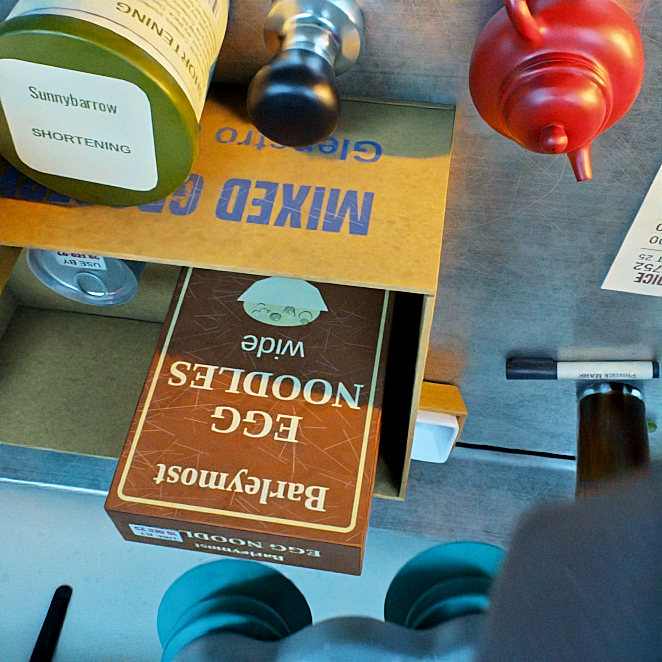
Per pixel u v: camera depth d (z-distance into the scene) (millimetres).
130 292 555
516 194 581
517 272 652
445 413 785
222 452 551
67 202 480
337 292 624
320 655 146
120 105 398
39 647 859
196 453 551
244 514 526
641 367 717
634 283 638
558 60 421
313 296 623
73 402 741
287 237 463
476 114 527
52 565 921
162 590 899
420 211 472
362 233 463
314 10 460
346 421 562
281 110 433
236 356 593
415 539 917
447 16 472
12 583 912
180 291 627
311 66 429
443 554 166
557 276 648
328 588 891
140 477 541
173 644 158
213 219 471
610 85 433
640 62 434
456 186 584
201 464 546
